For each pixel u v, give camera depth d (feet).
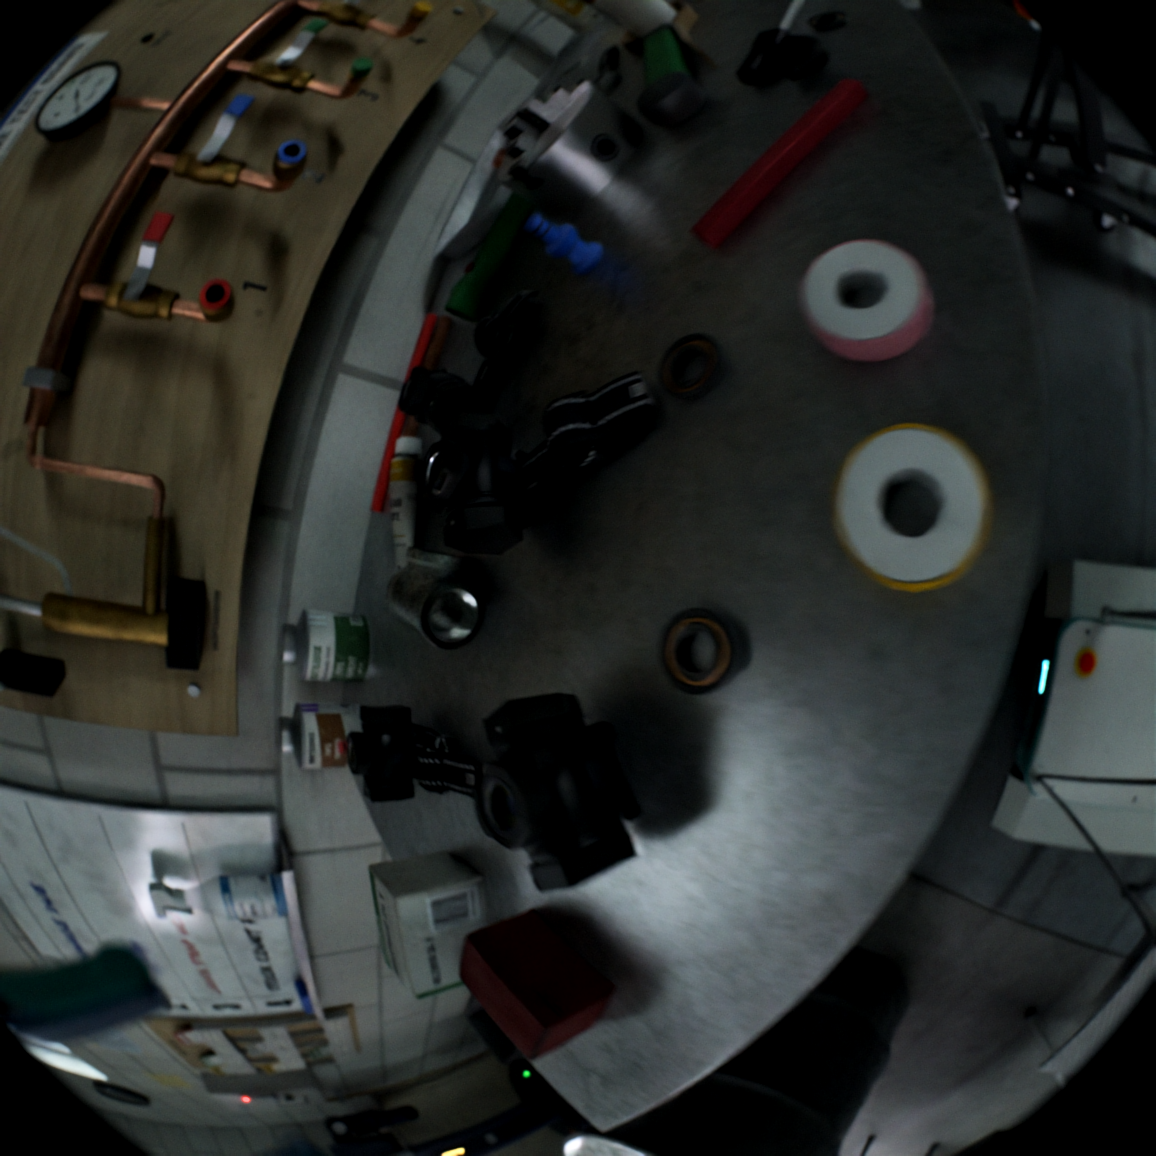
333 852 2.003
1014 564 0.271
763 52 0.412
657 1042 0.430
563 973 0.544
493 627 0.924
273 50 0.501
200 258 0.776
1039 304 1.478
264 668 1.622
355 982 2.269
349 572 1.807
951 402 0.327
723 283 0.572
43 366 0.465
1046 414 1.605
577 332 0.840
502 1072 4.018
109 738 1.123
